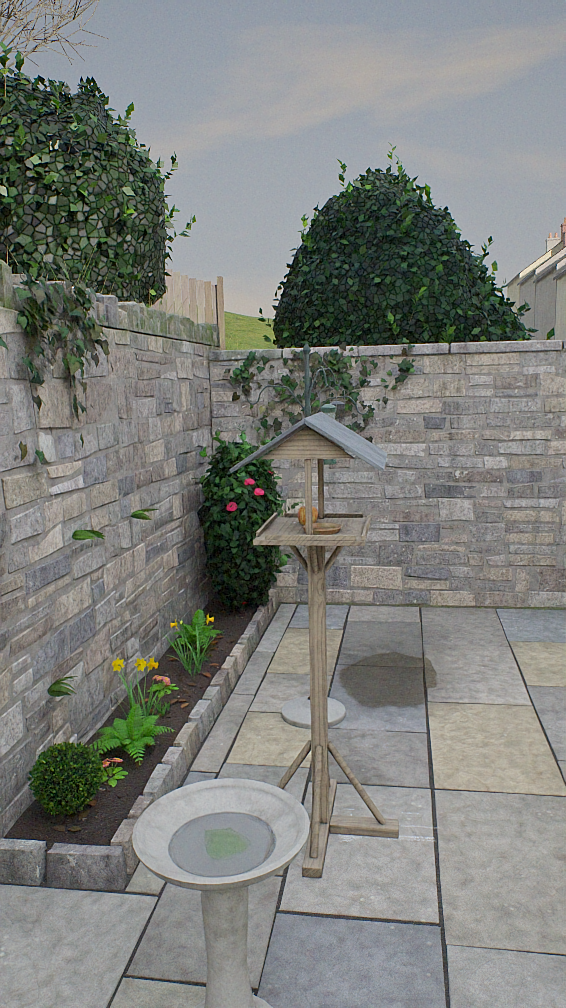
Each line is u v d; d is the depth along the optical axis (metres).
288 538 2.514
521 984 2.141
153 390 4.422
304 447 2.465
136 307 4.160
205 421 5.597
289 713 3.845
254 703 4.064
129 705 3.866
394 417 5.526
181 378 4.999
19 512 2.895
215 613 5.382
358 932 2.358
